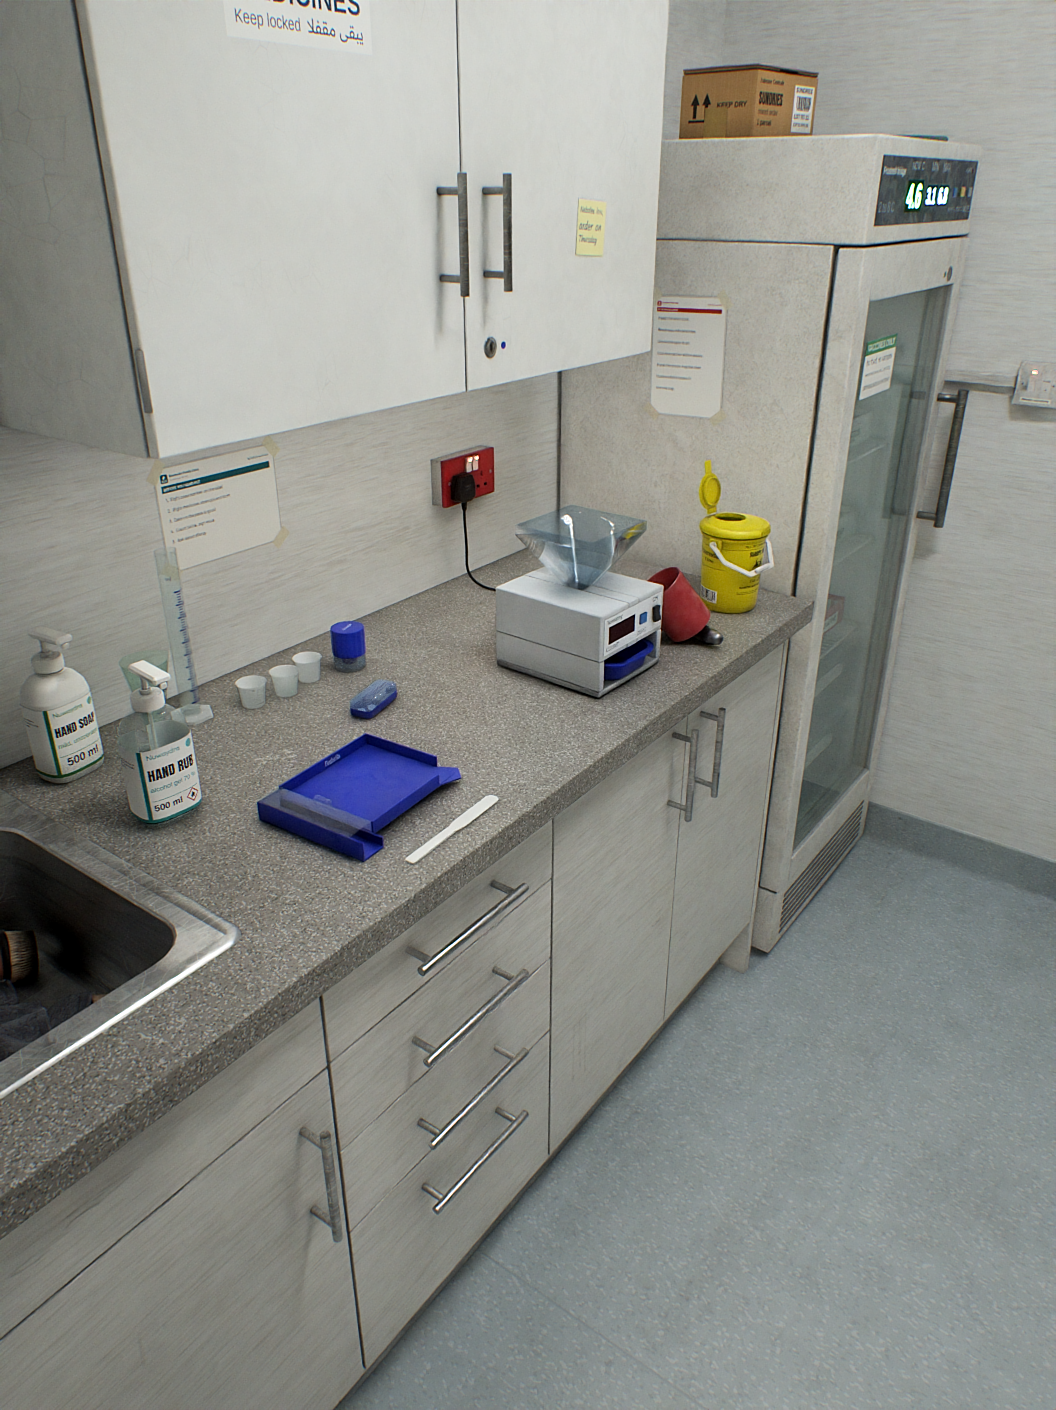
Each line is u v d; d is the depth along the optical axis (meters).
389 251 1.236
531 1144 1.634
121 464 1.380
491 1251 1.715
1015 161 2.045
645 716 1.490
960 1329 1.599
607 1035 1.767
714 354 1.895
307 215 1.126
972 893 2.589
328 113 1.113
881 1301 1.639
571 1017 1.627
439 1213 1.351
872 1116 1.966
